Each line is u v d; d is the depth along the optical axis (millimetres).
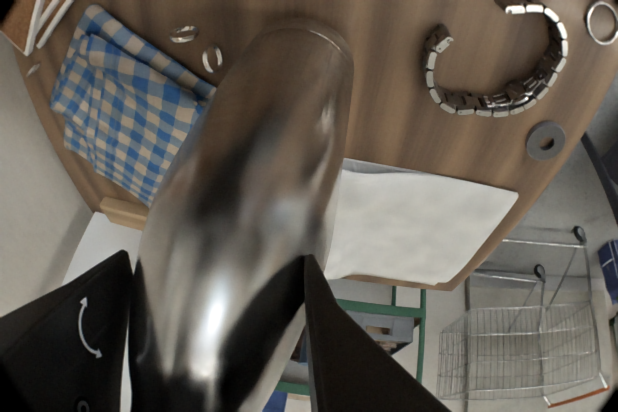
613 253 1412
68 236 410
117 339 82
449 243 336
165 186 100
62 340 57
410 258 373
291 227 96
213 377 71
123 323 88
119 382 77
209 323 76
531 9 126
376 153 266
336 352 53
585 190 1216
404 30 180
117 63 185
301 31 161
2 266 253
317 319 64
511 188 268
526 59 171
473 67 188
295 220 98
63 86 225
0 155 241
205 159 100
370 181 268
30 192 311
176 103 215
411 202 296
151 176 301
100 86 227
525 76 181
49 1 138
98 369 69
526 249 1677
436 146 249
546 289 1795
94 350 69
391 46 191
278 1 176
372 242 358
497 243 338
